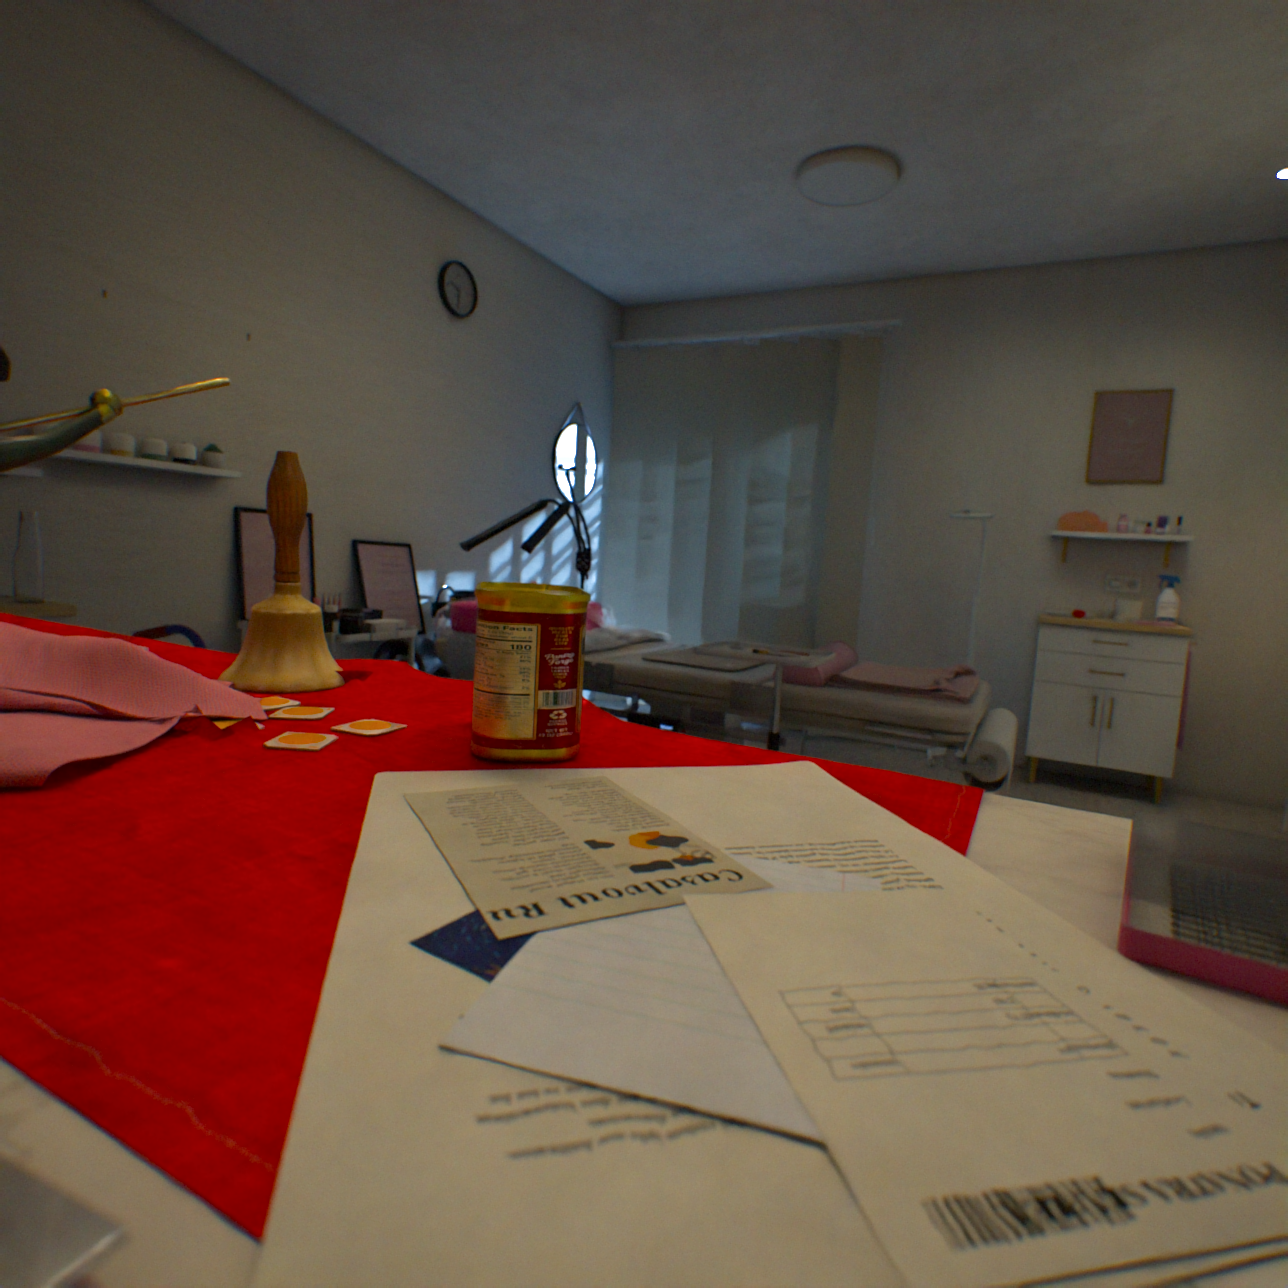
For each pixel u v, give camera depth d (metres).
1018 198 3.278
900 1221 0.126
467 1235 0.119
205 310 2.646
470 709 0.491
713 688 2.307
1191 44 2.281
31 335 2.213
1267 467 3.570
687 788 0.353
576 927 0.215
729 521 4.638
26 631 0.467
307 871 0.244
